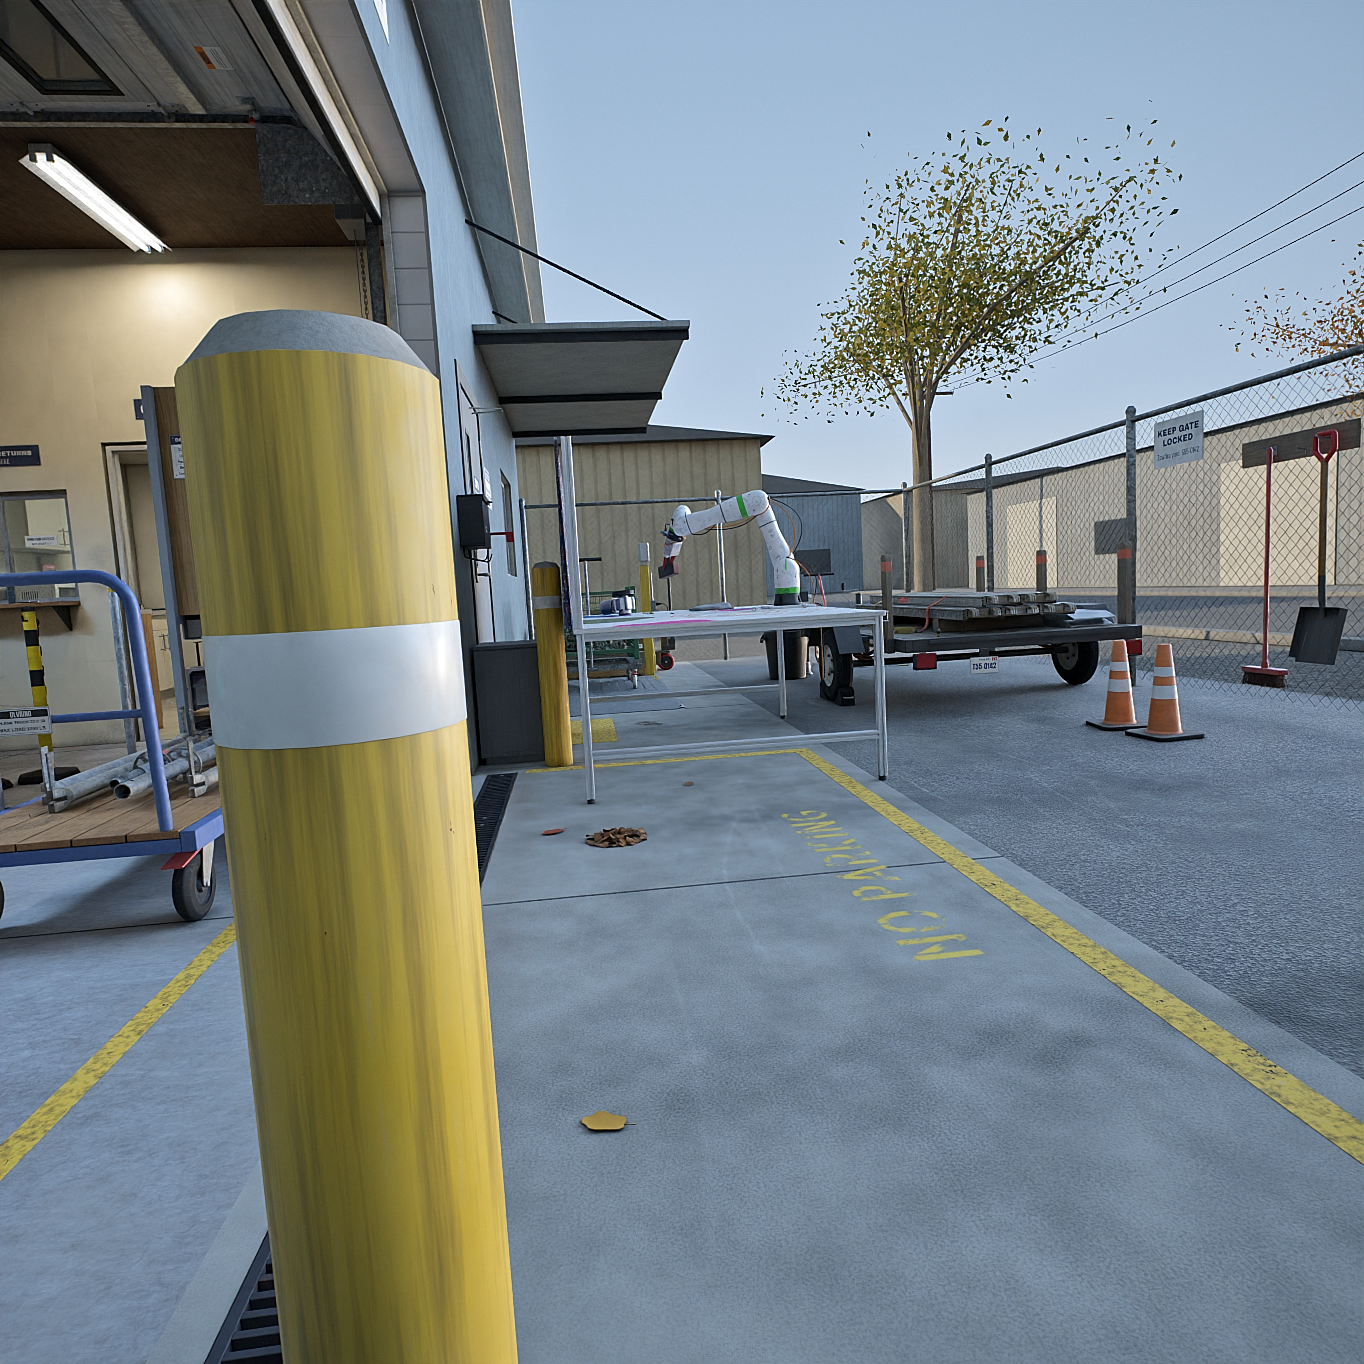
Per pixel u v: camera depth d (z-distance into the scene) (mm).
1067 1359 966
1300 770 3517
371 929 468
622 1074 1583
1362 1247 1099
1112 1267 1089
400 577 469
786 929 2199
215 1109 1543
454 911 504
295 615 445
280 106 3868
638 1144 1381
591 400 7808
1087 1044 1597
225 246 5855
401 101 3499
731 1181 1284
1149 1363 956
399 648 469
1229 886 2324
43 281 5762
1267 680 4784
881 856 2729
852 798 3463
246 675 452
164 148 4582
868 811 3259
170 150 4605
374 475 456
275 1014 473
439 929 493
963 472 8508
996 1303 1045
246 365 433
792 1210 1218
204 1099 1576
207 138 4508
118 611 3490
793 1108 1453
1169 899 2257
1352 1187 1203
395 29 3470
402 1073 481
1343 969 1829
